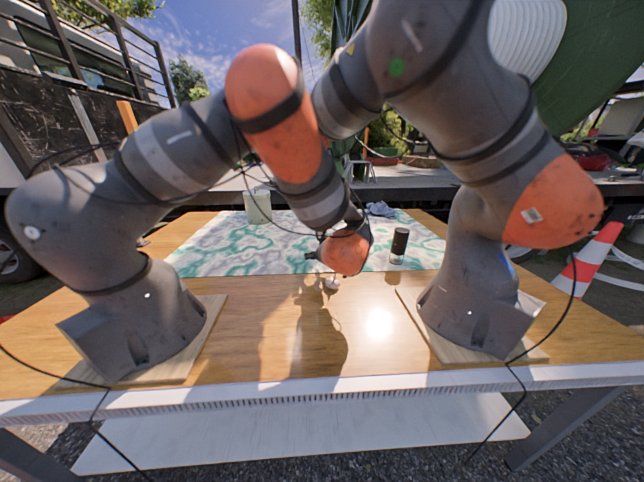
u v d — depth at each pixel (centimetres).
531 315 44.3
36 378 47.1
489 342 50.8
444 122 28.8
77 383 45.0
